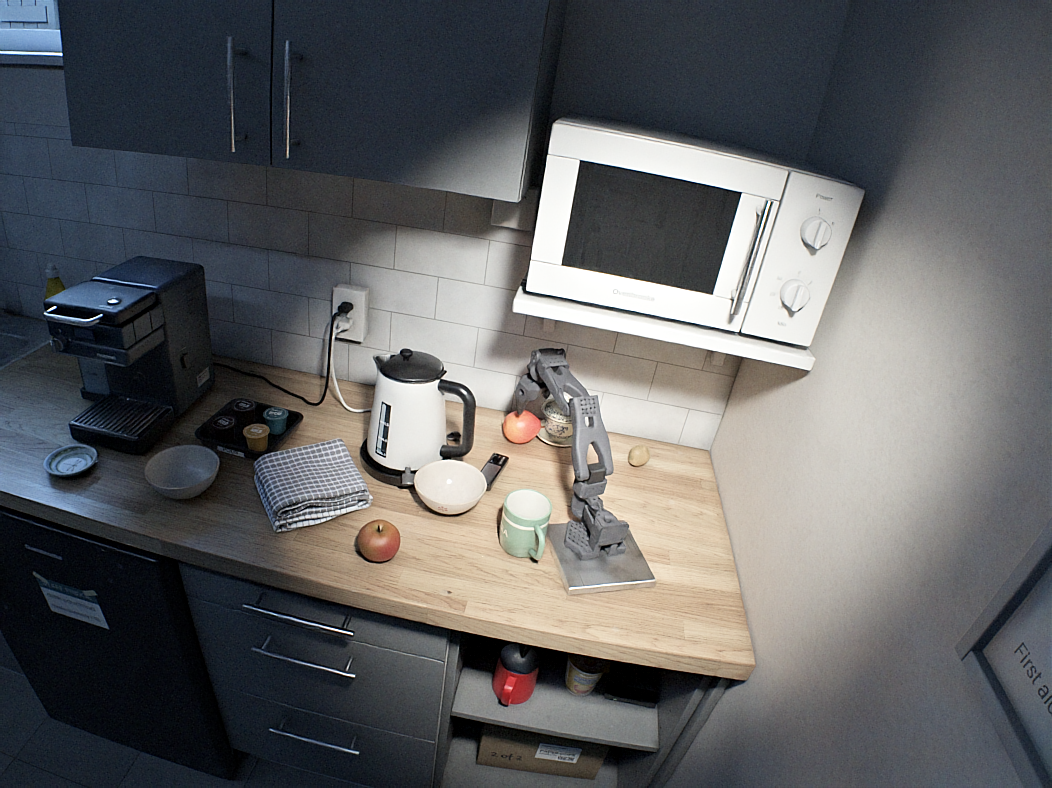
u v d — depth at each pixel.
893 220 0.728
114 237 1.344
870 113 0.829
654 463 1.336
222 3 0.794
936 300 0.609
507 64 0.799
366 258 1.295
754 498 1.065
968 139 0.578
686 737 1.057
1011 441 0.460
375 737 1.192
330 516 1.023
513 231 1.228
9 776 1.251
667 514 1.185
